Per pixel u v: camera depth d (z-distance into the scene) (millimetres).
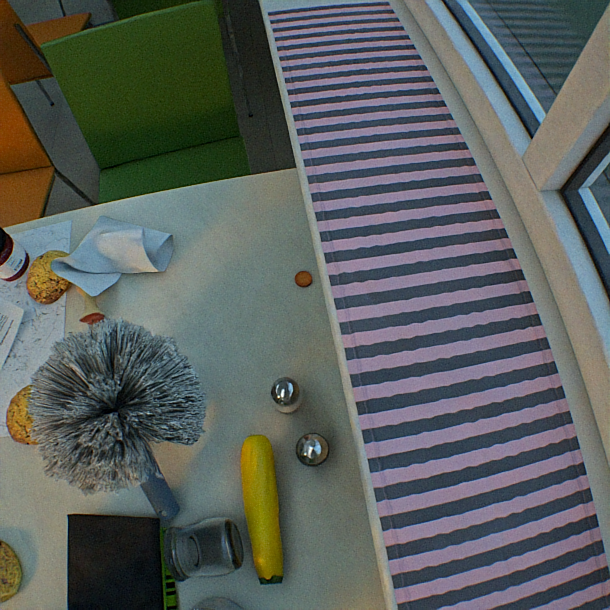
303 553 479
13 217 1030
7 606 447
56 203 1612
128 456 376
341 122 525
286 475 517
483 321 417
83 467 386
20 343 594
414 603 320
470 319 418
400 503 355
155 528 465
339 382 560
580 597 309
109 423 374
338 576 466
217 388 562
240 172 1046
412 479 362
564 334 409
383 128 519
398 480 362
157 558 452
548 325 413
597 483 349
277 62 579
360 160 499
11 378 572
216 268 631
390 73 562
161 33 810
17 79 1259
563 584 315
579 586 313
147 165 1070
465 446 371
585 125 323
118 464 397
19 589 457
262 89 1808
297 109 536
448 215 466
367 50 584
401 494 358
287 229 652
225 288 618
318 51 585
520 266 439
